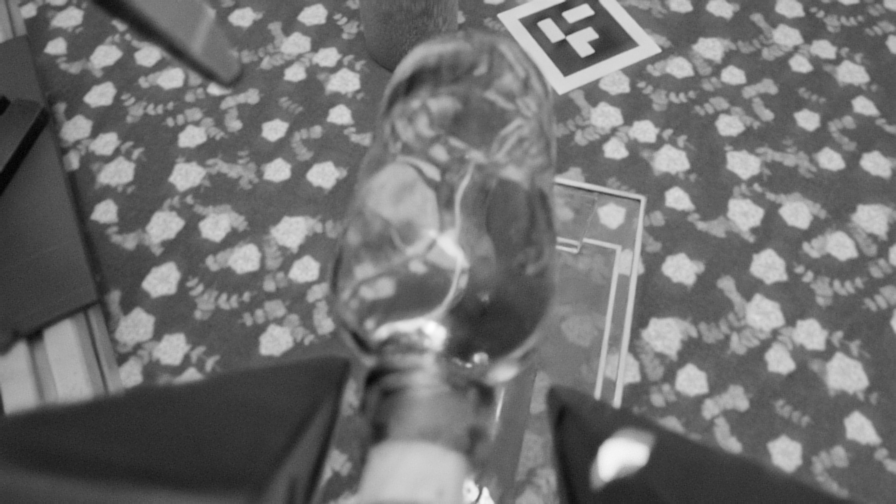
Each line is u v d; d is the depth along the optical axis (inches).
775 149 15.49
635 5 17.80
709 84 16.45
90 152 15.61
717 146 15.54
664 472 2.55
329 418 3.56
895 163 15.28
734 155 15.41
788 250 14.20
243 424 2.42
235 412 2.56
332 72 16.73
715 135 15.69
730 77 16.56
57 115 16.16
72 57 17.09
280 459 2.16
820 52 16.96
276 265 14.13
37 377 11.53
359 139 15.71
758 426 12.42
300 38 17.31
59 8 17.98
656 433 3.22
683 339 13.26
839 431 12.35
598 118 15.95
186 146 15.66
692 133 15.72
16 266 12.13
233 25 17.56
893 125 15.81
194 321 13.53
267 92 16.43
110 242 14.43
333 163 15.38
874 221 14.53
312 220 14.65
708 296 13.71
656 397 12.71
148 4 3.23
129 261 14.20
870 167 15.23
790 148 15.50
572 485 3.39
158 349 13.25
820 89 16.36
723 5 17.79
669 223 14.55
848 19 17.54
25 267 12.12
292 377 3.34
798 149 15.48
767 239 14.34
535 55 16.94
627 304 11.11
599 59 16.85
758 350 13.14
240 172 15.29
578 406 3.63
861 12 17.67
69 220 12.60
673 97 16.26
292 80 16.61
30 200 12.82
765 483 2.58
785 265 14.03
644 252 14.21
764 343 13.20
